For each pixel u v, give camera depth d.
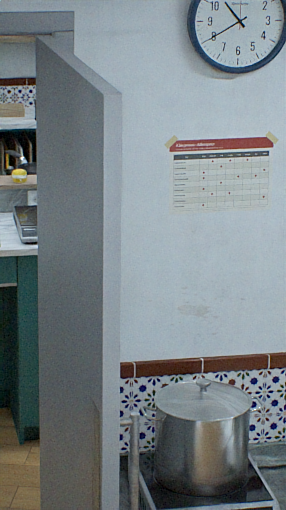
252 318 3.890
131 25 3.561
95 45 3.558
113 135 2.780
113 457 3.004
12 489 5.402
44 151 3.486
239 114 3.695
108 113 2.763
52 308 3.515
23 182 5.954
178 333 3.857
